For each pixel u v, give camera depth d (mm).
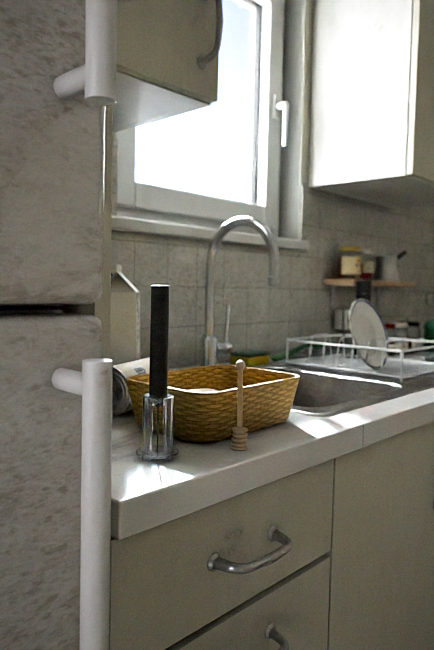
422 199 1953
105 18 389
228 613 680
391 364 1574
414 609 1065
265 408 791
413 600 1059
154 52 870
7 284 411
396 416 930
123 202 1325
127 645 558
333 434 790
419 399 1052
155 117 1071
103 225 474
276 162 1735
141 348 1308
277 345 1686
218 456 670
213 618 649
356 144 1649
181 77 913
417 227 2336
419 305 2392
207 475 607
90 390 402
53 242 436
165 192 1417
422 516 1068
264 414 793
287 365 1473
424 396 1084
